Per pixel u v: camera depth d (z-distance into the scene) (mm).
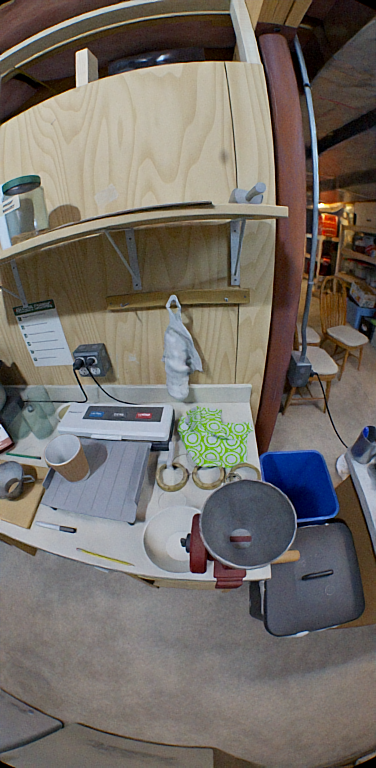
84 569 1063
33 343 791
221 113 330
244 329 699
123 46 265
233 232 529
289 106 289
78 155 410
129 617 844
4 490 540
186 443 699
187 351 711
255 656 620
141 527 509
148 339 751
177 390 740
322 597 462
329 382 1769
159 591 974
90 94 285
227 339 726
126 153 414
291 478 1105
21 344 801
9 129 314
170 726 296
